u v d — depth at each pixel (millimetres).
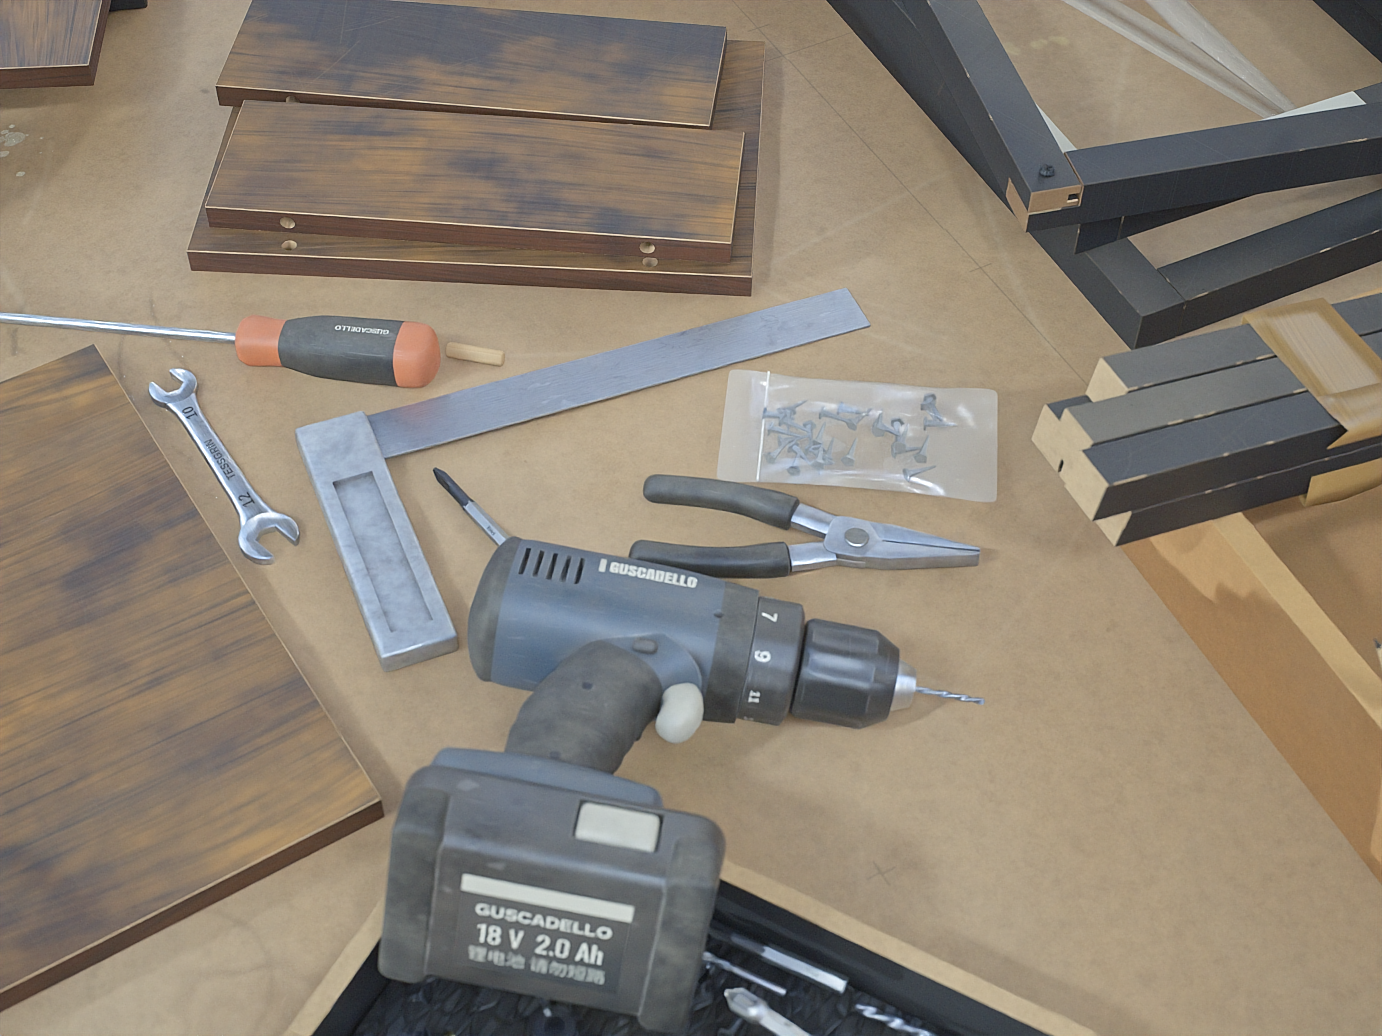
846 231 1128
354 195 1099
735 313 1087
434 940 763
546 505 1002
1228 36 1242
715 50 1180
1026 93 1078
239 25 1242
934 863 877
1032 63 1223
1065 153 1048
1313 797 898
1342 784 873
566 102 1150
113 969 842
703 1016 818
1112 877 873
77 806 874
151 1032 824
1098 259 1076
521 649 882
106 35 1236
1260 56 1230
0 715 903
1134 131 1184
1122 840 884
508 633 879
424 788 750
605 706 841
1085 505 854
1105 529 879
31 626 934
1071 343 1074
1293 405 890
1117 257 1077
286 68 1168
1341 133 1060
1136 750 914
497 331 1077
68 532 970
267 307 1088
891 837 885
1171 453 856
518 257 1091
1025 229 1046
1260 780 904
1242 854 880
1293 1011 833
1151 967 846
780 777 904
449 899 750
